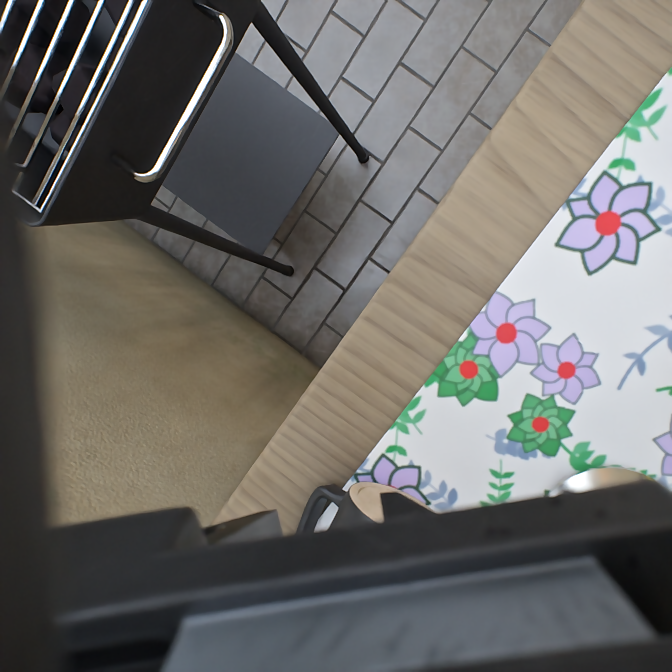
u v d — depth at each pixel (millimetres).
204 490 475
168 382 615
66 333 563
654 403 273
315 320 1115
